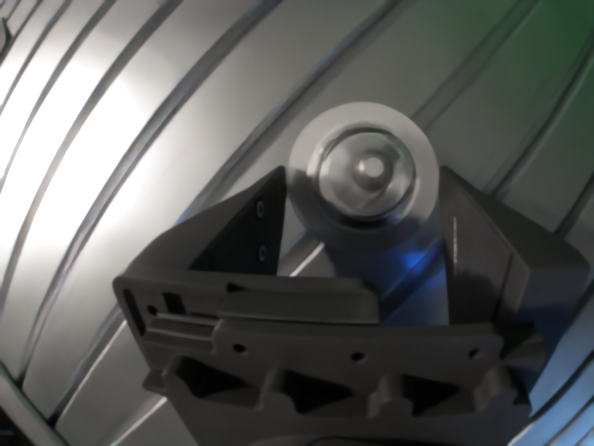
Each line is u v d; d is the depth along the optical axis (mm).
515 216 83
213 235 85
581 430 141
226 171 157
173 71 149
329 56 142
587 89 126
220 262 85
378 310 58
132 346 166
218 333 55
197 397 56
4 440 164
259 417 56
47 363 179
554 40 126
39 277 171
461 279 103
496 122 136
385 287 148
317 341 52
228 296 64
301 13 140
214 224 92
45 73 158
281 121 158
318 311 59
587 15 119
